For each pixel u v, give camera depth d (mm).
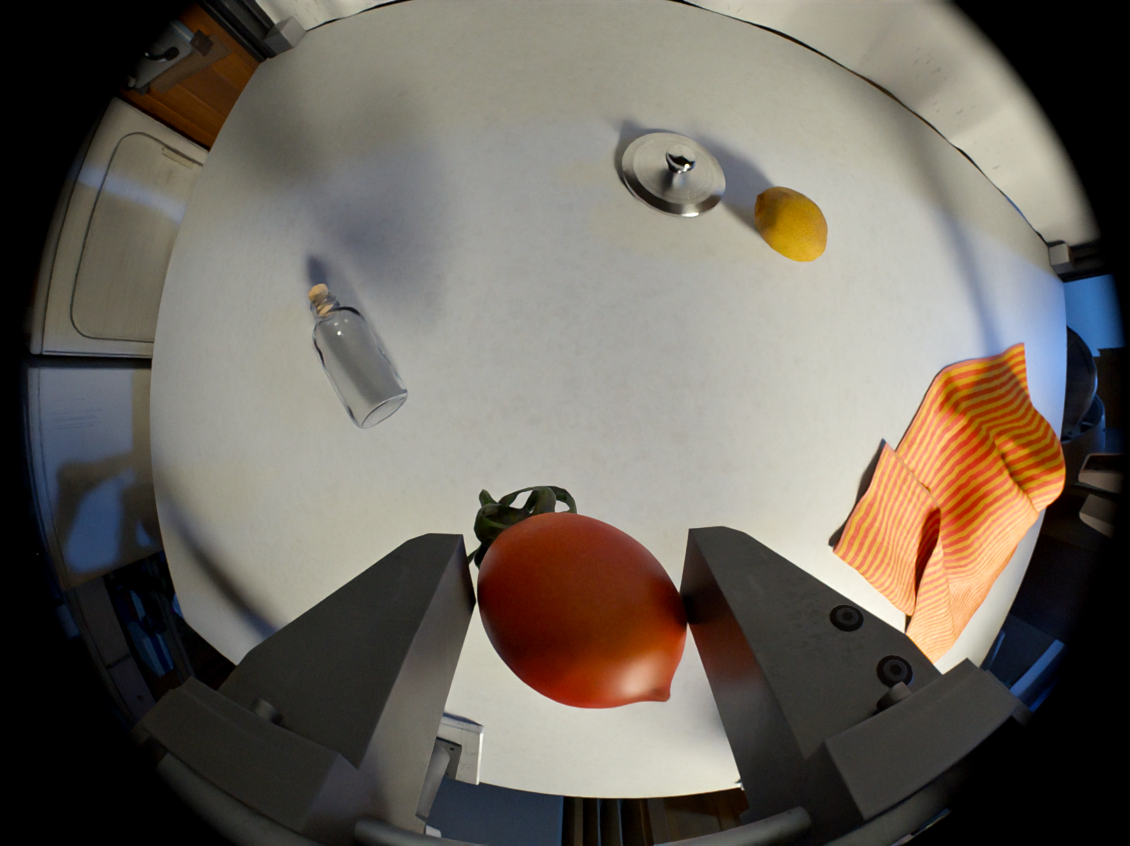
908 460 217
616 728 237
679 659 78
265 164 214
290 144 213
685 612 87
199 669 905
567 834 653
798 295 214
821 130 202
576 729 238
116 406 472
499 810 578
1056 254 173
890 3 90
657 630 75
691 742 238
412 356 222
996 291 202
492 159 213
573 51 204
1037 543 301
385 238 218
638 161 204
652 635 74
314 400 225
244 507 234
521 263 217
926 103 167
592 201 214
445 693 62
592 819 736
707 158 202
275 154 213
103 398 419
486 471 225
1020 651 447
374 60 206
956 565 193
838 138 202
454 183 214
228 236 219
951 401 203
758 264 213
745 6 173
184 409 231
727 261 214
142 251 445
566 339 219
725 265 214
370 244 218
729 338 217
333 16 193
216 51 231
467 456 225
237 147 212
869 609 227
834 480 220
